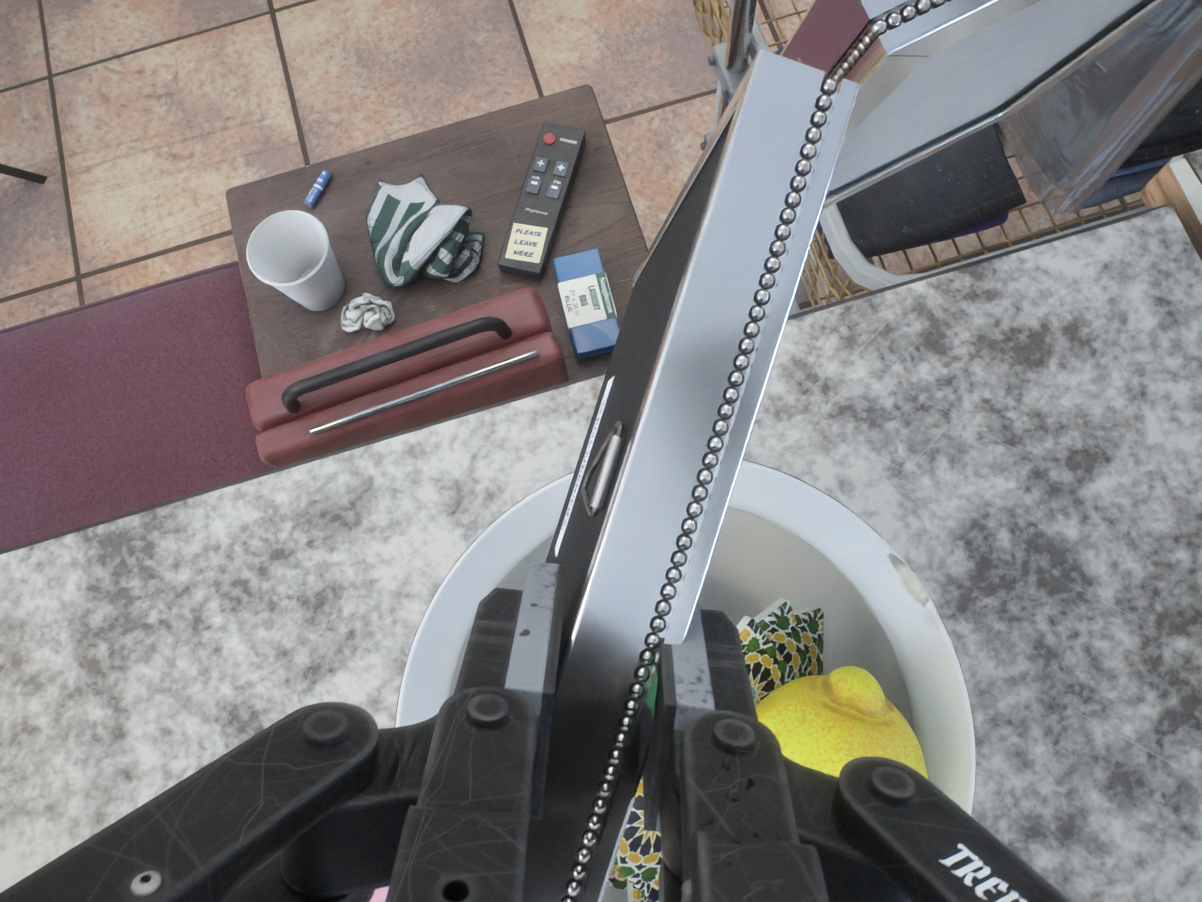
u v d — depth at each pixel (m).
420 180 0.953
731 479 0.130
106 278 1.582
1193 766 0.451
